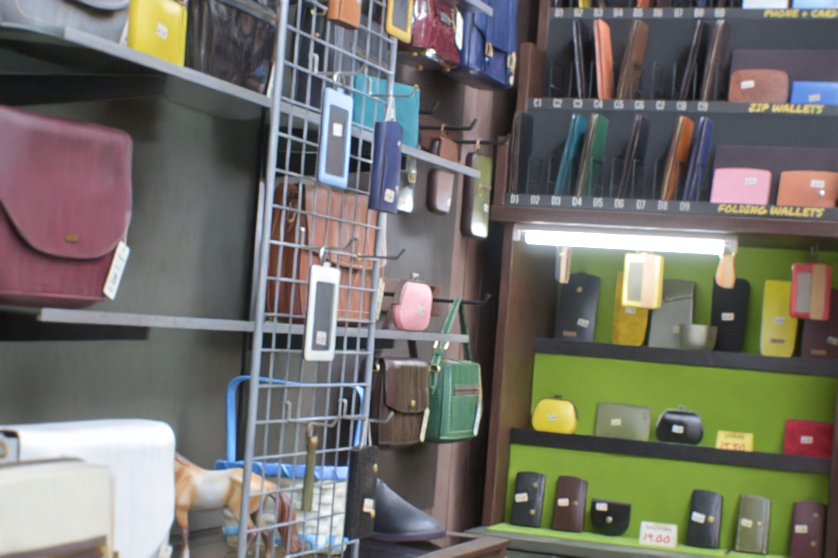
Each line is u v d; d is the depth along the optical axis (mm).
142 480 1635
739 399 3340
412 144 2330
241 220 2399
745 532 3160
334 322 1874
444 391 2965
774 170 3135
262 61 2058
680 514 3247
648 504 3272
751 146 3170
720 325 3469
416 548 2550
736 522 3205
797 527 3128
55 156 1628
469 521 3457
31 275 1613
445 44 2788
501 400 3315
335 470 2002
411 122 2320
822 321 3392
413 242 3047
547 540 3163
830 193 3059
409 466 3098
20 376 1905
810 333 3396
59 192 1634
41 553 1184
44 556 1189
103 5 1675
